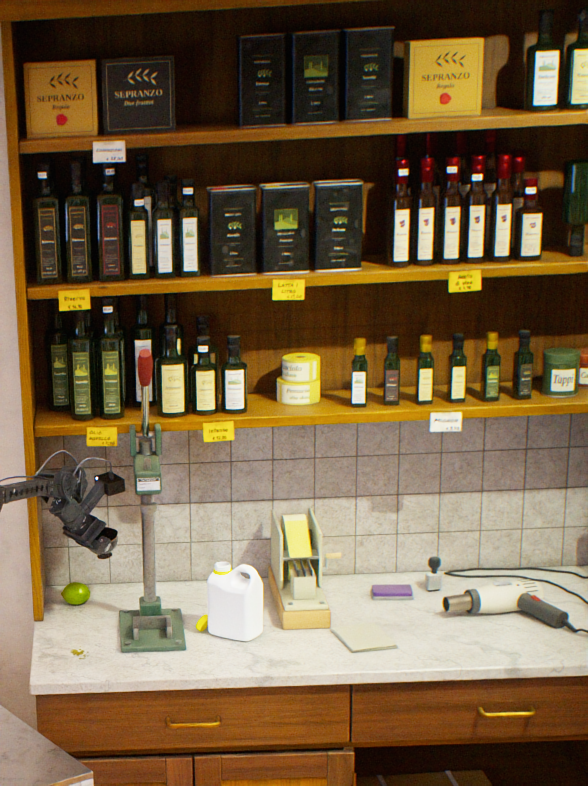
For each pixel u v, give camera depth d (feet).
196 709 12.049
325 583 13.578
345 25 12.225
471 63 11.765
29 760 11.311
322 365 13.131
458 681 11.891
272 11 12.211
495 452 13.326
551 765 13.710
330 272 12.175
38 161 12.659
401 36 12.237
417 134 12.479
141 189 12.119
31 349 12.798
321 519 13.583
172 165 12.630
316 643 12.385
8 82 11.682
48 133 12.051
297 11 12.204
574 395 12.574
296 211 12.075
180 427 12.569
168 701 12.036
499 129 12.443
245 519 13.609
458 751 14.047
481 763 13.815
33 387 12.901
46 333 12.846
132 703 12.053
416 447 13.337
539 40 11.754
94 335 12.812
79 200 12.108
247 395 12.635
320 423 12.516
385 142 12.508
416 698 11.950
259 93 11.837
